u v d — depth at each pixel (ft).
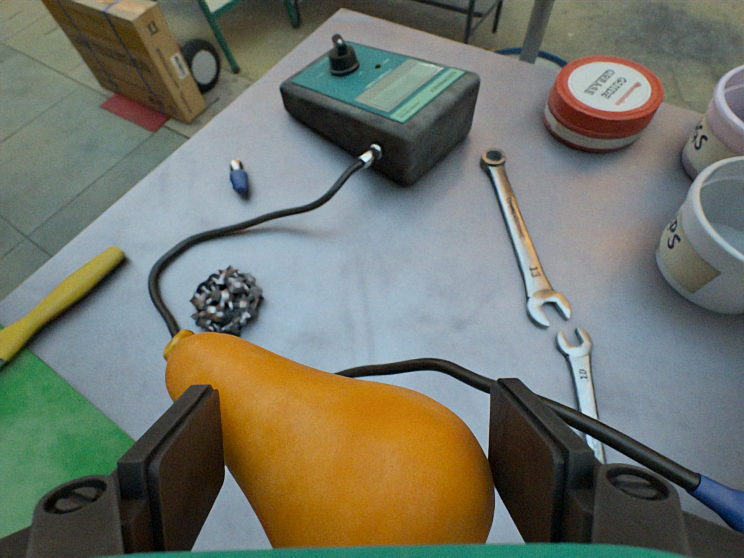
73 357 1.019
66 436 0.918
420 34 1.557
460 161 1.223
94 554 0.194
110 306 1.083
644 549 0.165
